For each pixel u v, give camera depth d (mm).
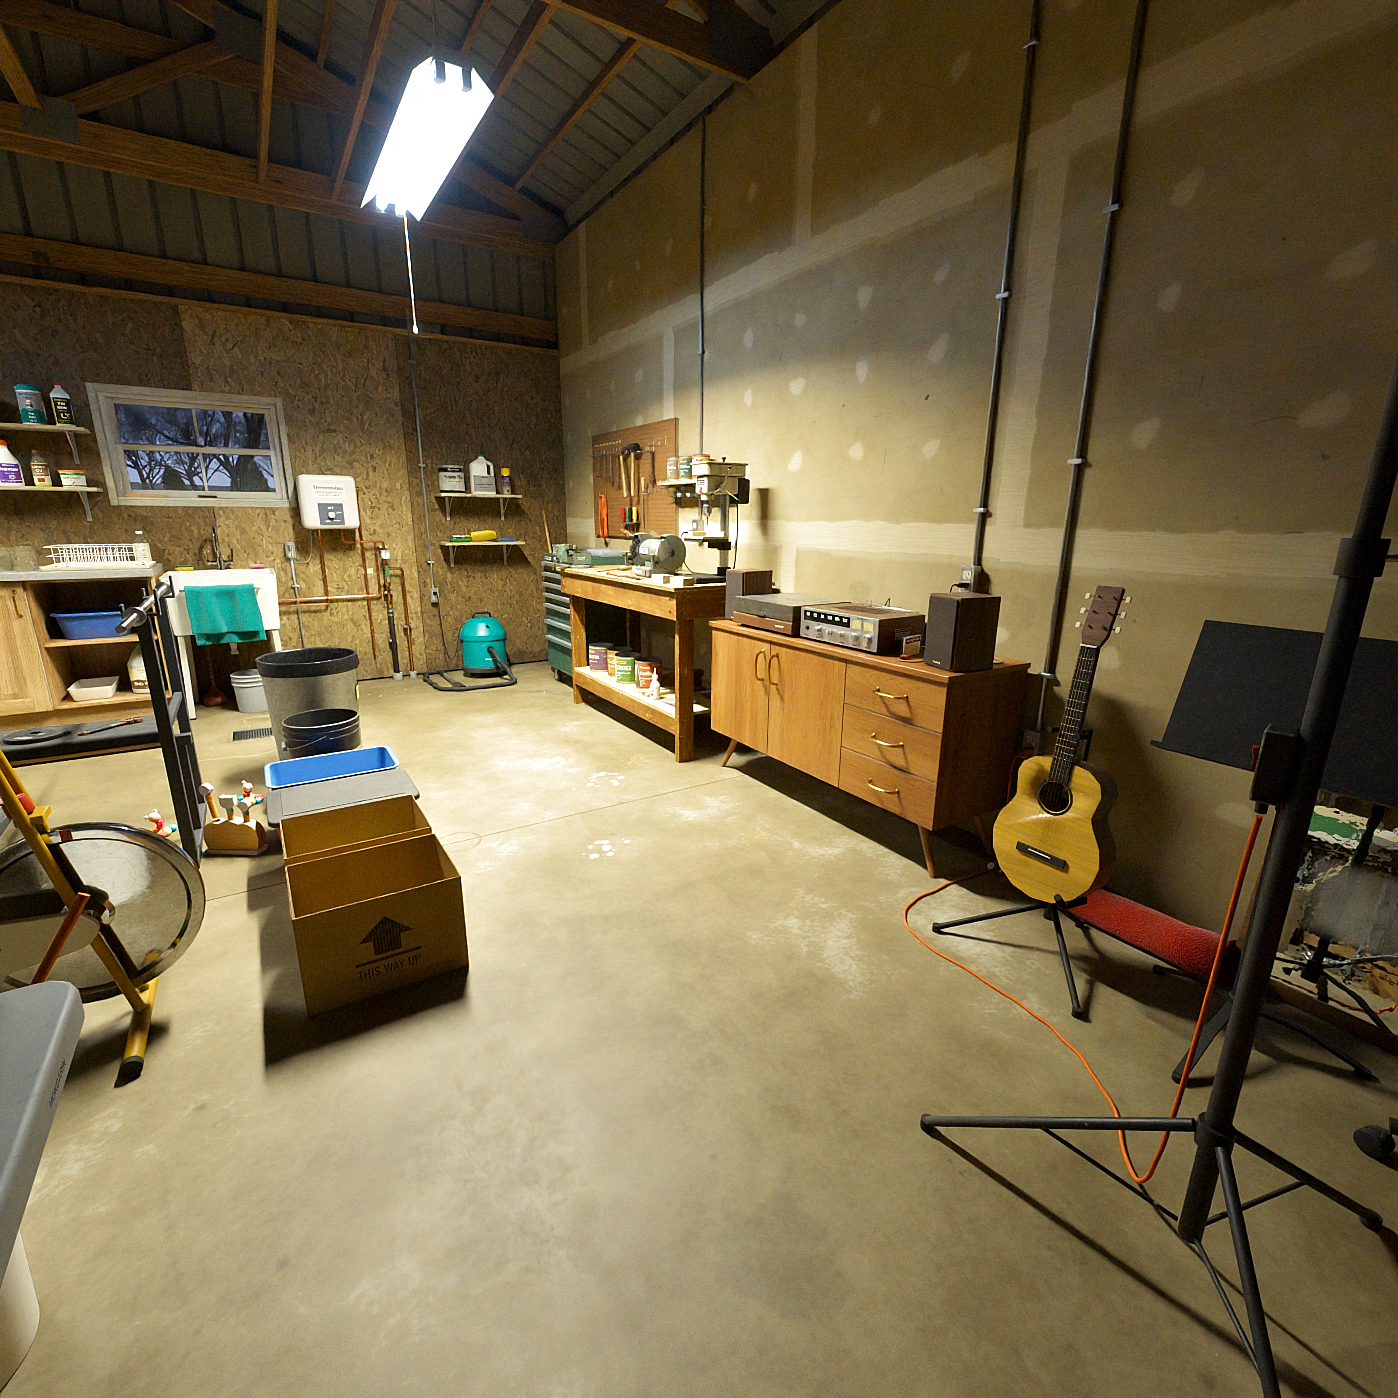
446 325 5104
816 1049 1644
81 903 1095
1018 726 2468
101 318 4027
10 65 3397
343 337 4675
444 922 1873
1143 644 2122
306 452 4709
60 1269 1156
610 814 2928
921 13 2458
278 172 4352
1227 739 1562
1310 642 1479
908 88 2543
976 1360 1040
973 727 2324
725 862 2529
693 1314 1097
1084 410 2159
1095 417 2150
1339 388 1671
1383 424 787
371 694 4843
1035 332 2271
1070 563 2278
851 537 3087
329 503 4612
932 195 2519
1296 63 1657
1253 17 1711
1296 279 1710
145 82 3952
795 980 1888
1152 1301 1120
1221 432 1882
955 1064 1602
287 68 4264
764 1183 1313
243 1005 1778
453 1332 1071
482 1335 1067
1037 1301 1118
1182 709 1645
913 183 2579
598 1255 1183
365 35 4105
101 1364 1027
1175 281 1924
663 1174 1330
